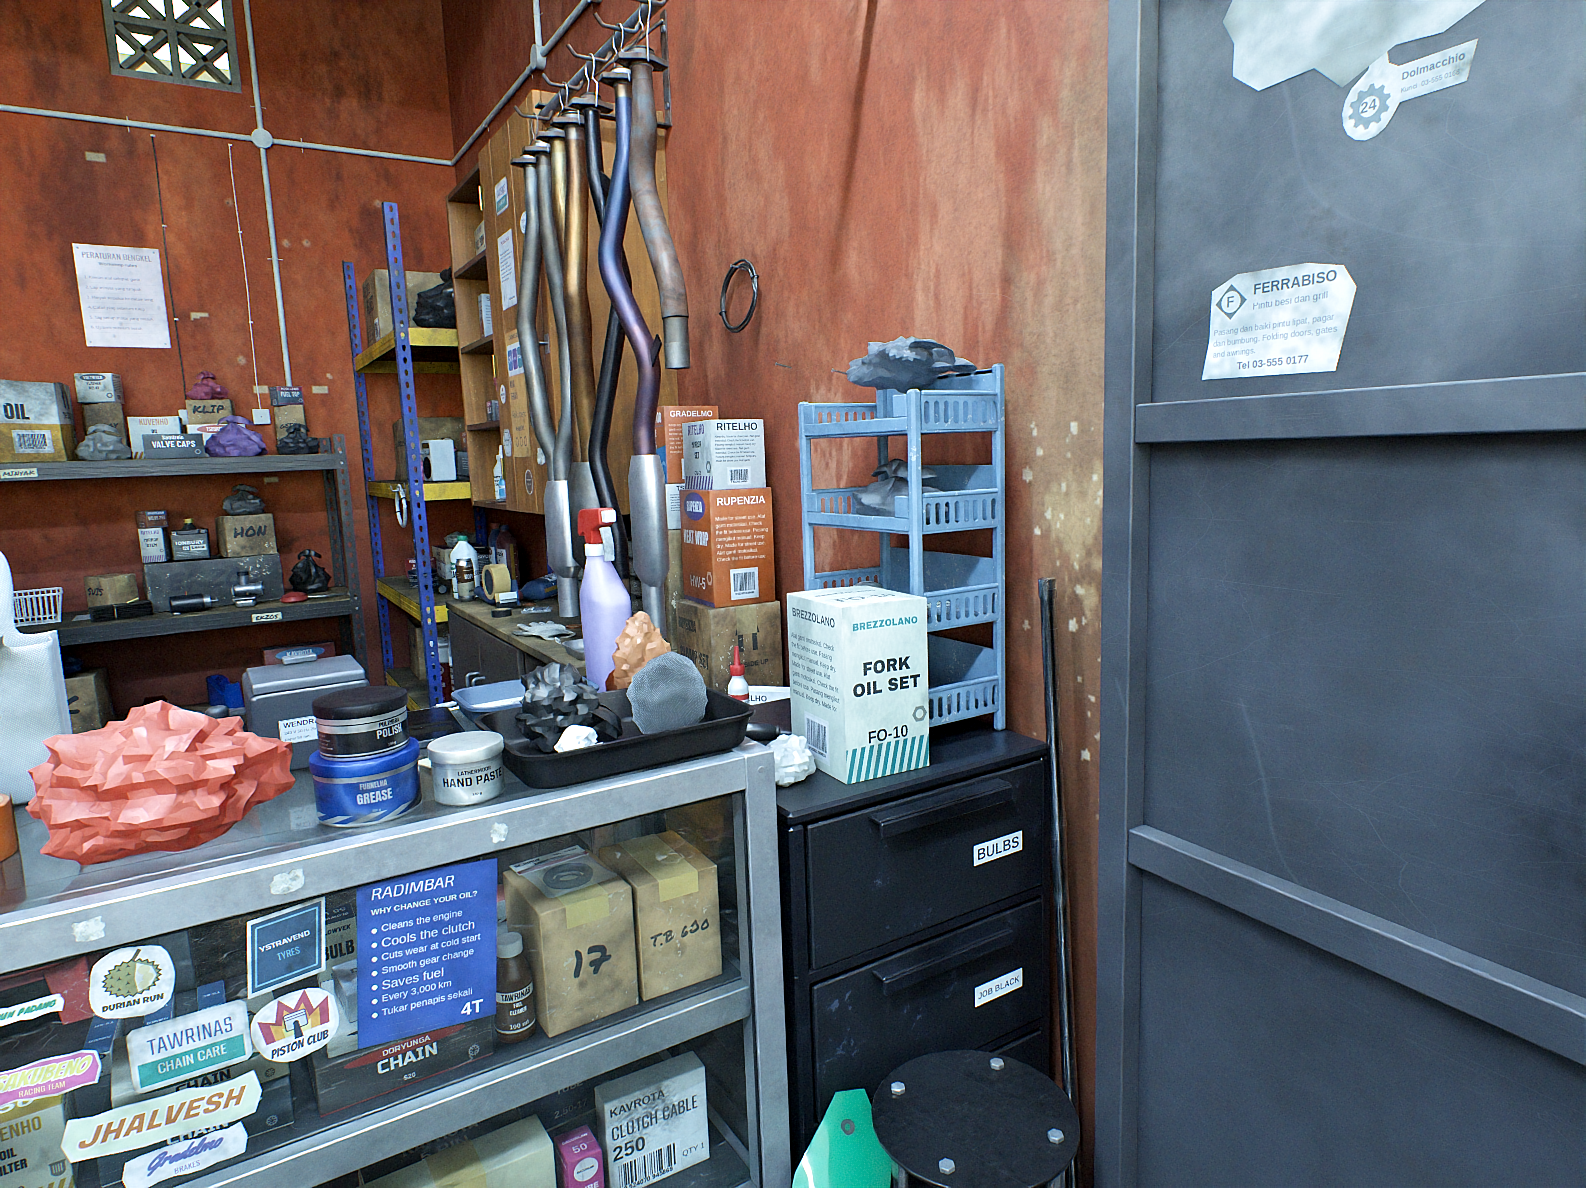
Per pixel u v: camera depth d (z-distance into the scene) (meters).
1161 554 1.042
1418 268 0.789
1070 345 1.307
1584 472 0.705
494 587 2.781
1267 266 0.902
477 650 2.706
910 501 1.283
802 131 1.795
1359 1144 0.914
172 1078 0.794
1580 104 0.685
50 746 0.798
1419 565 0.812
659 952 1.081
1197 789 1.033
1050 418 1.352
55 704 0.987
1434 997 0.812
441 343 3.038
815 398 1.855
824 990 1.169
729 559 1.939
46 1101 0.812
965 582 1.454
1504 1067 0.795
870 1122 1.190
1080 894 1.401
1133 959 1.120
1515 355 0.736
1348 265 0.837
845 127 1.681
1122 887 1.101
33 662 0.972
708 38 2.056
